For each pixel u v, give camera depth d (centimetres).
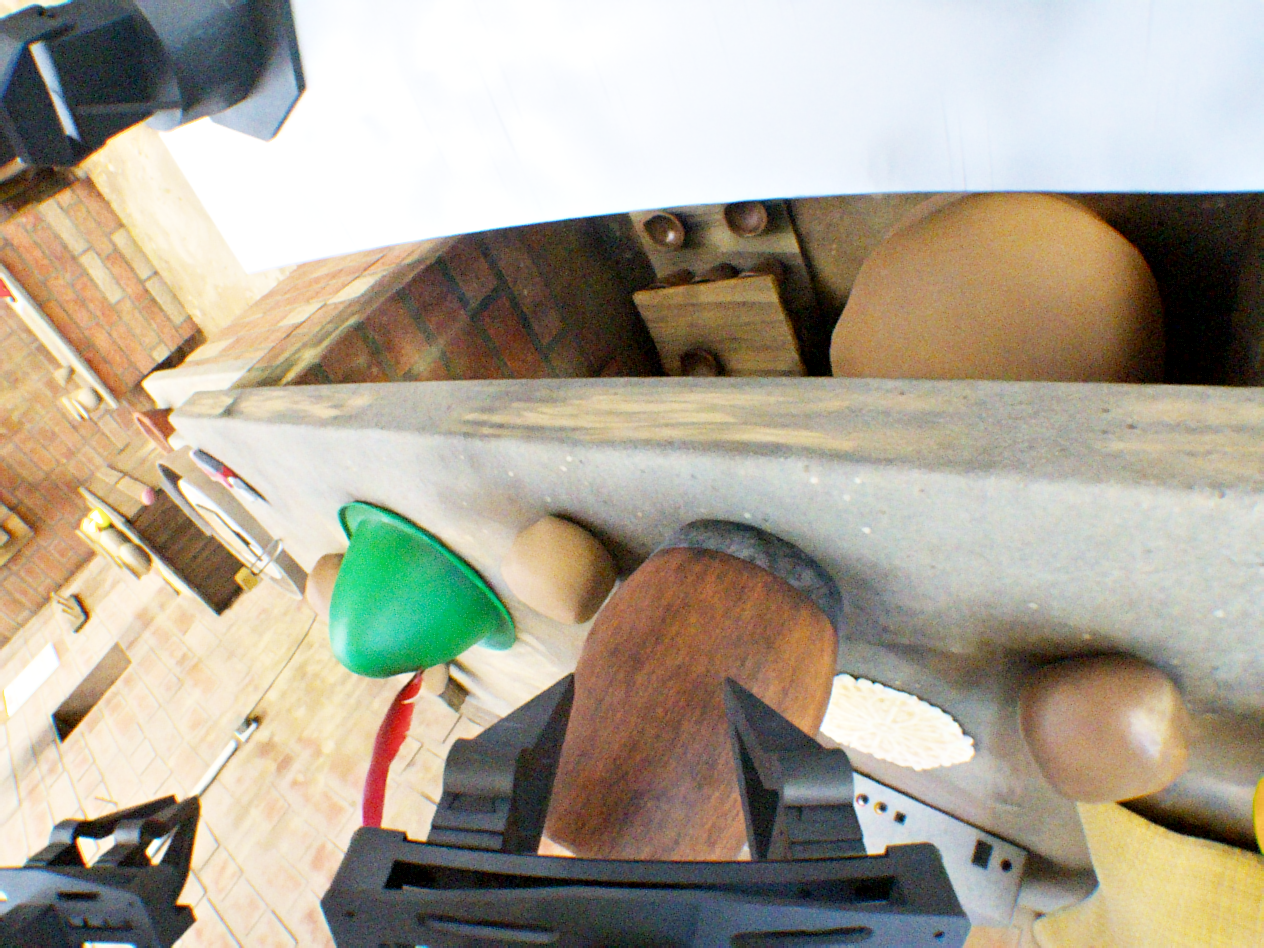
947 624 31.8
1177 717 23.2
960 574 28.7
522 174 41.3
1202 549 20.5
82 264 233.8
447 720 120.2
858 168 30.5
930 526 27.6
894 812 49.7
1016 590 27.4
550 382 44.7
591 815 24.5
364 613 58.3
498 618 66.9
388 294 93.0
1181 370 85.0
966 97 25.3
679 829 25.2
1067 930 39.9
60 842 29.1
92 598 239.4
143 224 234.9
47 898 24.8
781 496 31.3
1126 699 23.4
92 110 36.7
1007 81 23.8
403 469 52.4
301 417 61.0
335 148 47.9
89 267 236.2
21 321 249.5
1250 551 19.4
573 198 40.8
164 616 198.8
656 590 31.6
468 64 36.7
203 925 100.8
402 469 52.5
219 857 112.5
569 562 40.7
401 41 37.5
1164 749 22.6
